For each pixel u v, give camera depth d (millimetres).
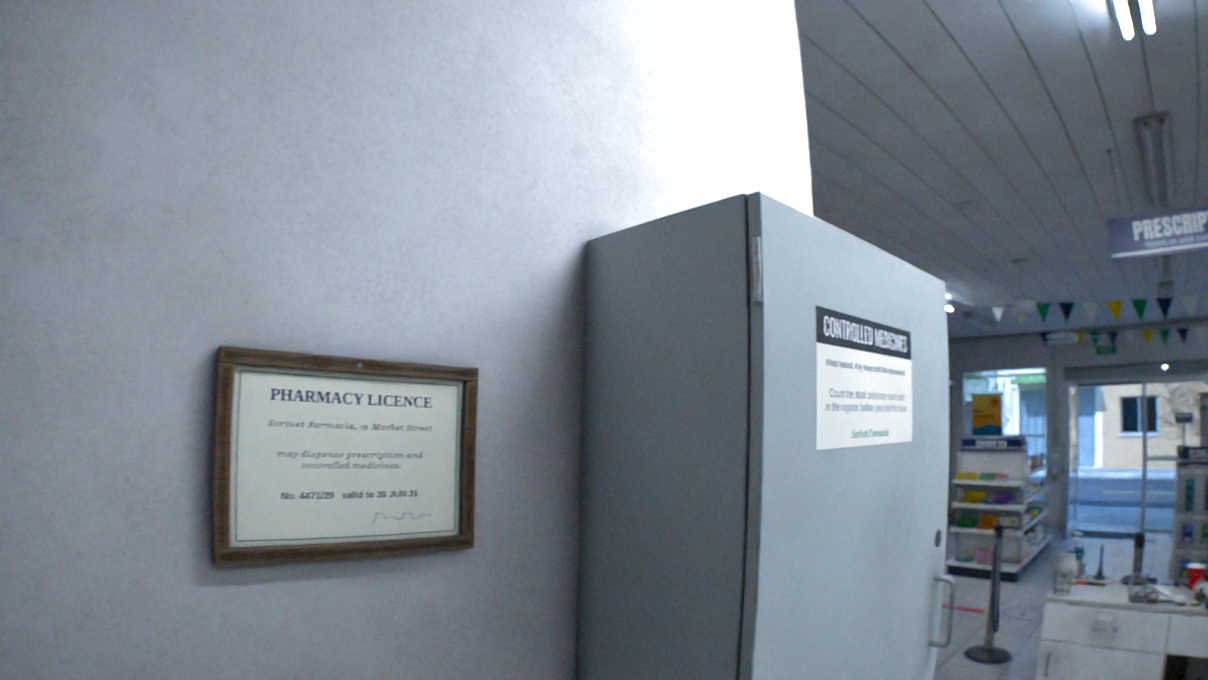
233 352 549
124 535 475
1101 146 2229
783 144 1244
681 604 668
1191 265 3823
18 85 419
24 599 402
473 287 750
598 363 825
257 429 565
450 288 730
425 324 706
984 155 2520
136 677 460
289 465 583
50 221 447
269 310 589
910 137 2443
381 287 673
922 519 890
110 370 481
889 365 825
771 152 1209
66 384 453
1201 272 3981
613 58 936
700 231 702
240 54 571
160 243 518
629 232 800
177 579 503
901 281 878
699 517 663
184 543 512
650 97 984
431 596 680
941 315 992
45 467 433
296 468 588
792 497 642
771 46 1260
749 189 1144
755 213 643
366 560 634
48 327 444
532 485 785
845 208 3429
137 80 500
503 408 766
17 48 415
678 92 1033
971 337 8661
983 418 8441
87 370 467
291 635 570
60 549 433
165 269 521
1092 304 4705
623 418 776
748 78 1183
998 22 1563
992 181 2806
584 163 880
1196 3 1204
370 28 673
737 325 649
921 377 907
